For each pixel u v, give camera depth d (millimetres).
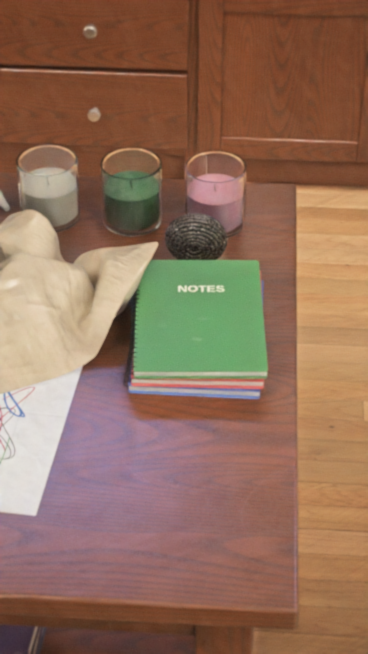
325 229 3014
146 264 1502
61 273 1497
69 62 2943
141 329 1470
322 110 2983
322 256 2929
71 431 1392
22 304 1468
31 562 1248
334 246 2960
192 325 1476
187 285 1536
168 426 1399
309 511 2313
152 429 1395
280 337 1519
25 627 1733
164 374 1421
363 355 2656
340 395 2558
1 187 1773
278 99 2973
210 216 1596
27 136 3075
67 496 1317
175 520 1291
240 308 1501
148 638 1873
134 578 1233
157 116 3016
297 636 2097
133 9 2850
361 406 2533
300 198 3119
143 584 1227
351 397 2553
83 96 2996
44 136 3071
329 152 3045
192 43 2914
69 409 1420
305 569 2207
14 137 3079
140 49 2911
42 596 1216
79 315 1517
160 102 2993
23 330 1470
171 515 1296
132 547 1263
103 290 1492
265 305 1567
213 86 2956
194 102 3009
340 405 2535
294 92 2958
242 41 2887
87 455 1363
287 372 1470
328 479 2376
